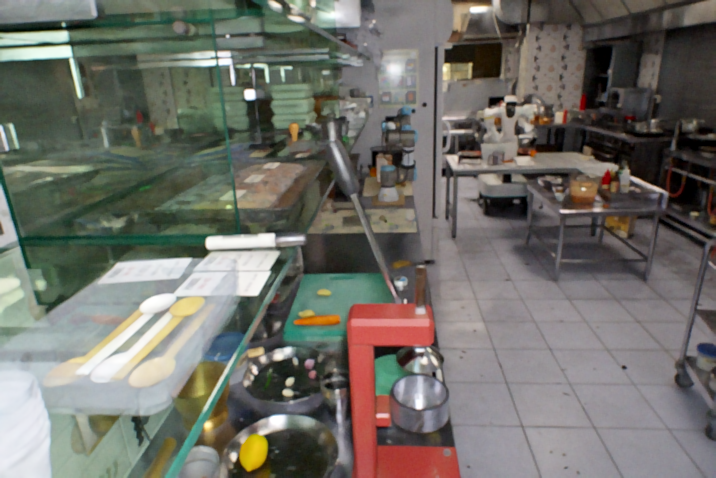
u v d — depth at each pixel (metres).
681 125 4.994
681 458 2.023
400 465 0.931
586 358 2.737
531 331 3.039
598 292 3.518
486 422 2.276
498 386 2.529
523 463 2.032
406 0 3.456
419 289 0.756
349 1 1.904
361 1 2.911
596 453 2.068
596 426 2.222
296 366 1.282
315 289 1.663
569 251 4.314
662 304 3.306
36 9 0.350
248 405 1.141
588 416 2.288
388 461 0.942
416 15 3.485
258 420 1.090
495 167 4.514
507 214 5.469
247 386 1.186
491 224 5.144
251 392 1.163
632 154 4.859
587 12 6.105
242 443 1.011
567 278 3.770
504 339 2.962
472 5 7.252
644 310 3.237
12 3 0.350
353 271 1.888
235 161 1.174
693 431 2.167
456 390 2.511
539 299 3.450
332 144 0.734
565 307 3.321
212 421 1.064
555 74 6.838
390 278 0.811
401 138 2.671
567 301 3.404
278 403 1.132
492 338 2.979
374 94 3.697
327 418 1.087
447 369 2.690
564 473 1.974
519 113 5.155
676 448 2.076
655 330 2.991
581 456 2.055
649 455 2.046
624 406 2.343
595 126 5.873
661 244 4.385
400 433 1.033
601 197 3.682
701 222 4.320
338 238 2.274
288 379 1.205
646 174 4.900
